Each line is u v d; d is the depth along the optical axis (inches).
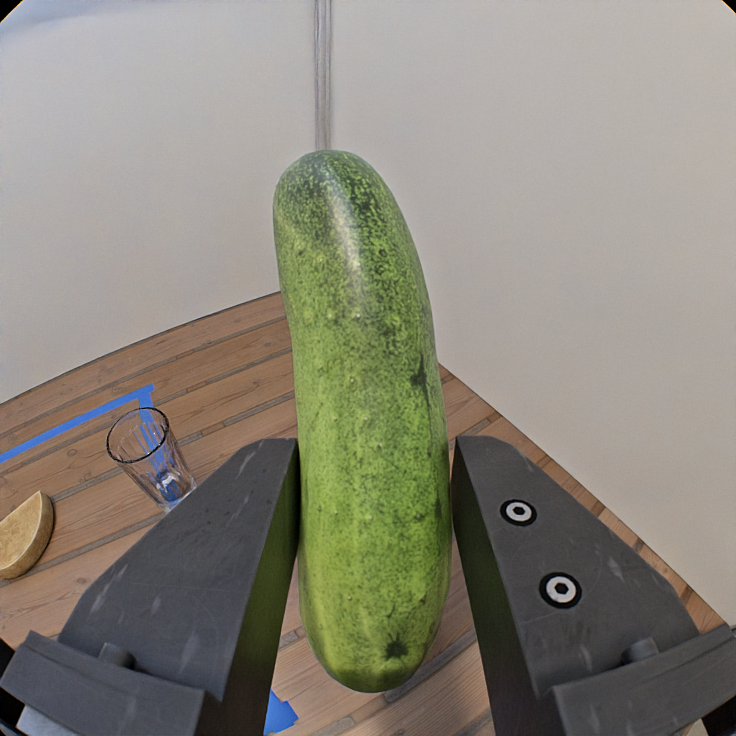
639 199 9.14
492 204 14.39
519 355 16.55
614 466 13.72
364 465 3.24
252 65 16.68
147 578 2.15
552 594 2.03
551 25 8.10
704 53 4.80
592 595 1.98
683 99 6.23
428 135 15.45
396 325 3.32
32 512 11.70
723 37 3.97
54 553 11.54
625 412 12.55
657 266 9.56
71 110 12.23
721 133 5.81
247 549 2.51
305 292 3.45
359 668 3.15
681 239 8.46
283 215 3.57
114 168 15.93
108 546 12.41
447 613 11.61
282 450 3.73
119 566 2.20
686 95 6.08
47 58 9.36
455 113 13.58
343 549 3.20
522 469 3.35
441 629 11.15
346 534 3.20
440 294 19.68
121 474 15.23
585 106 9.03
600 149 9.44
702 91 5.59
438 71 13.02
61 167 13.79
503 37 9.78
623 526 13.81
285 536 3.22
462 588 12.33
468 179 14.83
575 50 8.07
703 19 4.09
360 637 3.10
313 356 3.49
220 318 25.32
